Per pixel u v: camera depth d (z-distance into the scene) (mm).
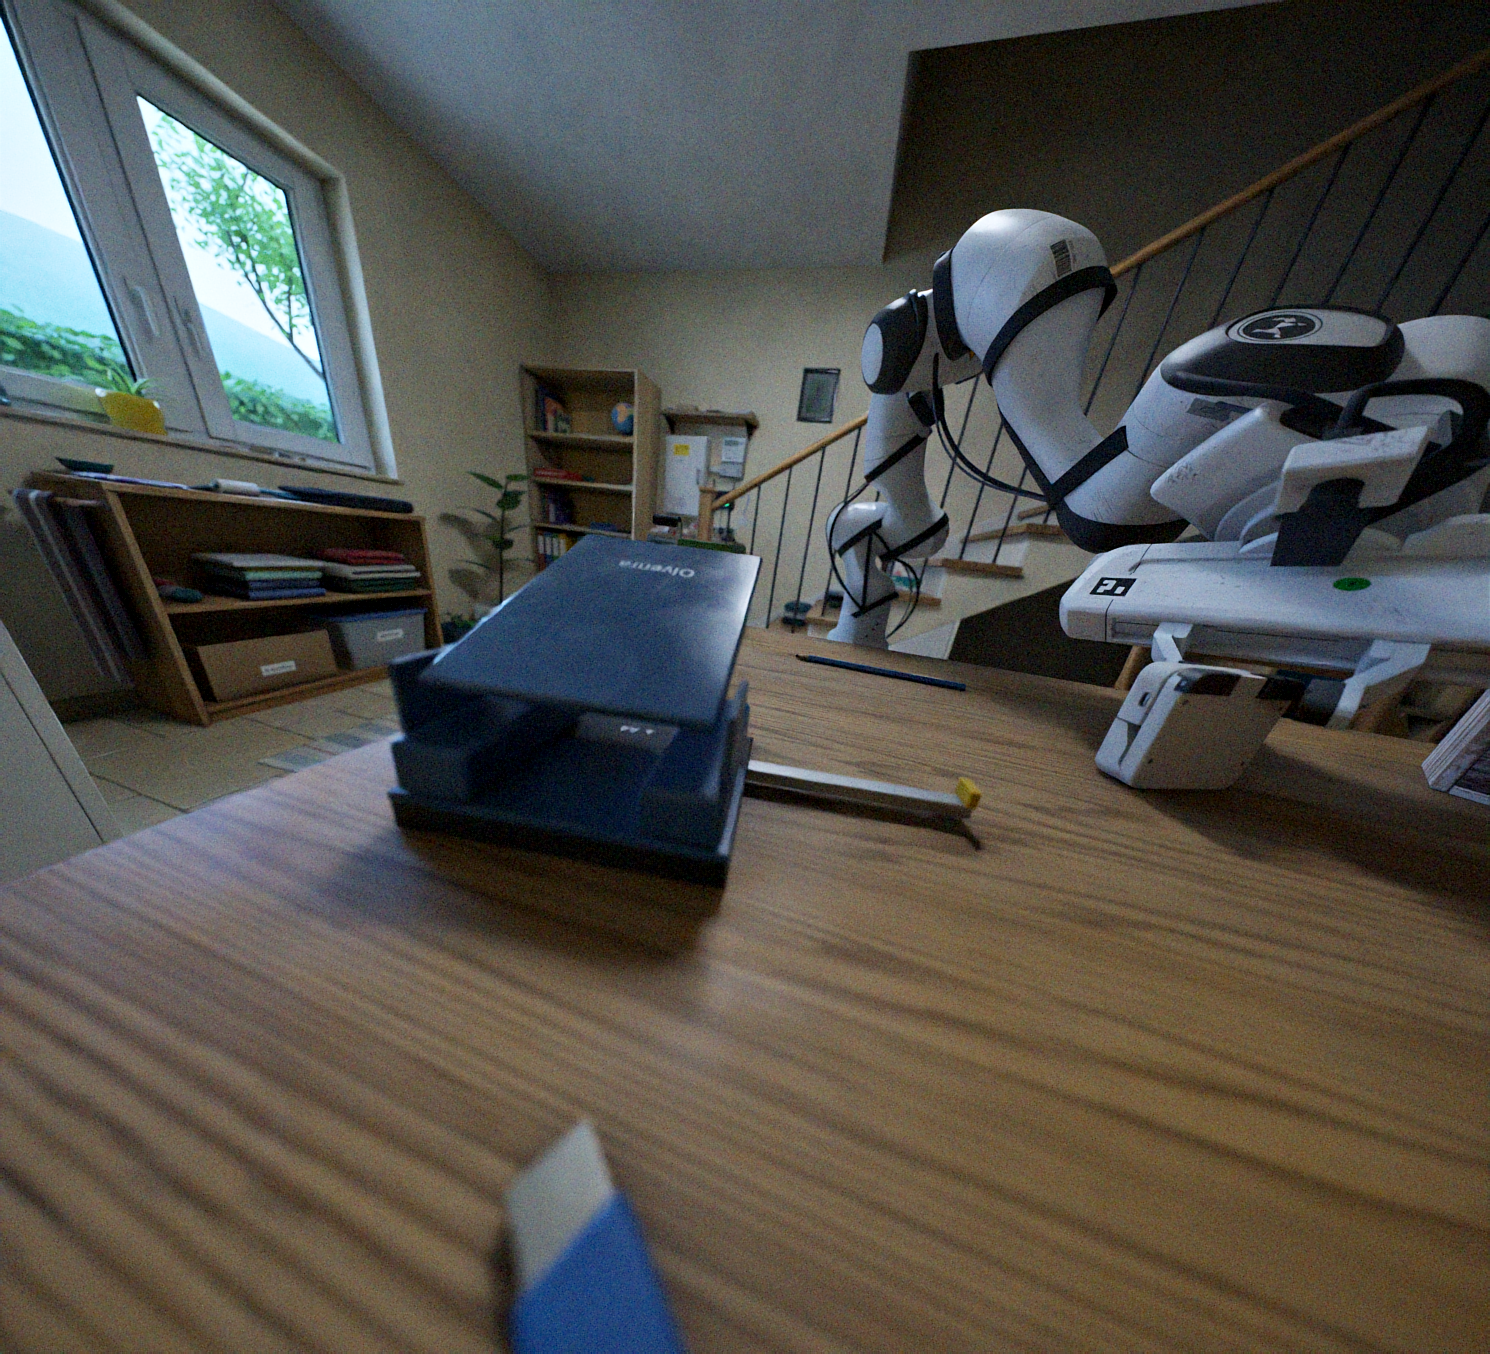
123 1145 59
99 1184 55
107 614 1189
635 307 2565
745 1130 68
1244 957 116
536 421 2722
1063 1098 78
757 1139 67
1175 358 272
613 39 1339
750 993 89
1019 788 195
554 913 102
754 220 1998
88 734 1209
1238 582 224
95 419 1272
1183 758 205
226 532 1480
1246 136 1729
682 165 1756
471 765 114
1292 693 196
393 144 1734
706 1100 71
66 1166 56
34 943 81
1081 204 1918
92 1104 62
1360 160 1672
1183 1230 64
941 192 2031
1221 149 1758
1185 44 1695
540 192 1998
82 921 86
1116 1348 53
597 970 90
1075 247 343
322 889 100
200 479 1411
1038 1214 63
